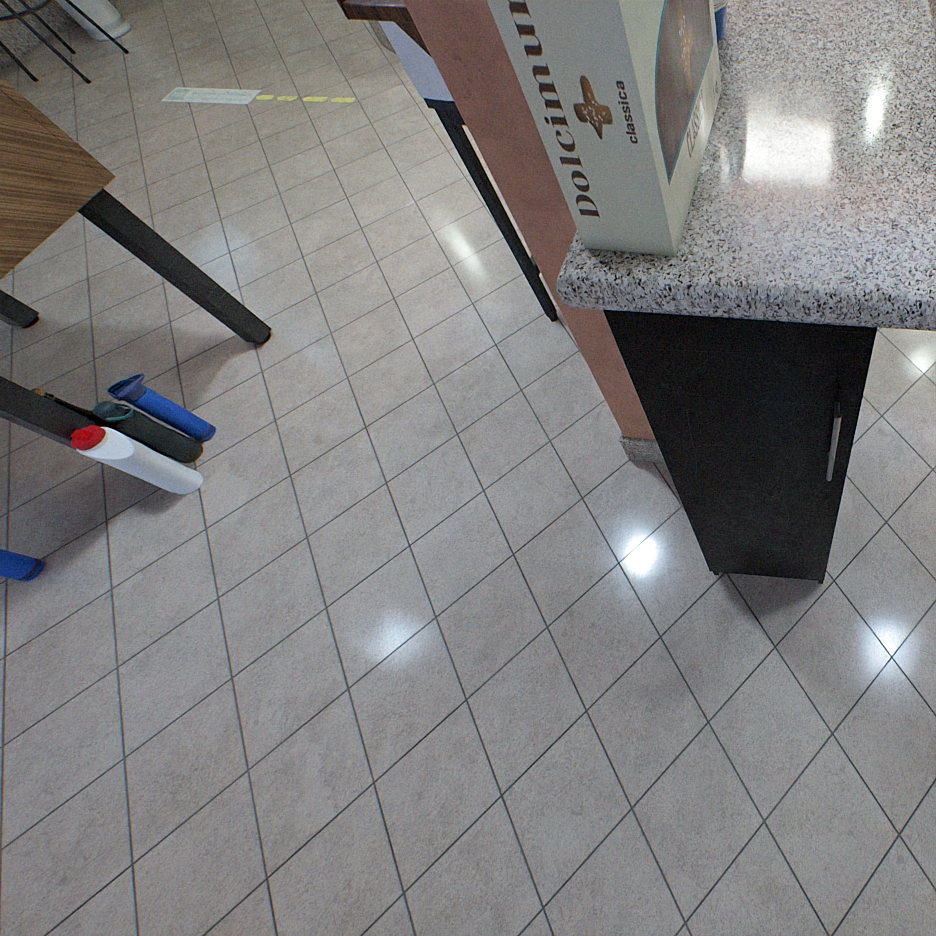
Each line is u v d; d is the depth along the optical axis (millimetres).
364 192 2342
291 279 2070
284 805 1221
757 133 586
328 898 1139
